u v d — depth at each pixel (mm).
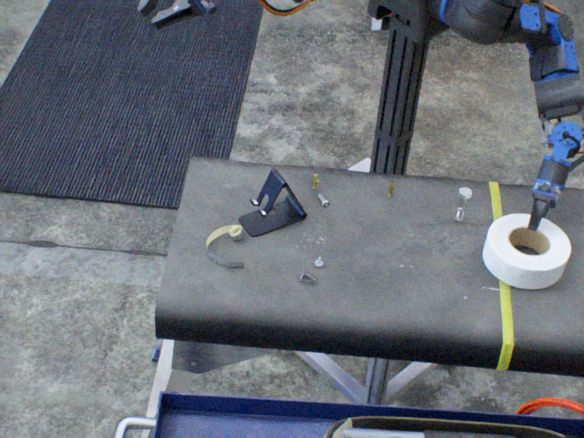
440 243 1792
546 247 1744
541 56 1781
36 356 2487
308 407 1617
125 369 2468
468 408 2428
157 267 2749
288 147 3201
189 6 1440
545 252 1709
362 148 3216
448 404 2434
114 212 2917
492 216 1857
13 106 3282
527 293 1704
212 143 3181
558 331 1643
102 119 3250
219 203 1843
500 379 2503
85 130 3205
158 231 2862
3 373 2442
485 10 1614
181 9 1445
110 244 2811
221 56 3581
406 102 1907
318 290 1687
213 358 1739
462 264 1753
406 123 1954
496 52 3710
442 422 1433
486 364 1658
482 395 2461
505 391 2475
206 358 1741
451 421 1430
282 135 3249
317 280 1705
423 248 1780
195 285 1682
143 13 1489
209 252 1719
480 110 3414
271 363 2505
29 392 2402
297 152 3183
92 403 2385
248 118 3313
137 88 3403
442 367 2523
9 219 2871
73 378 2440
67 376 2444
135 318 2600
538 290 1710
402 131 1962
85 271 2724
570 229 1839
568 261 1773
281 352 2534
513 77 3584
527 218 1774
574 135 1739
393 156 1995
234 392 2429
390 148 1986
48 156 3103
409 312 1656
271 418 1636
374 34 3770
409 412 1615
